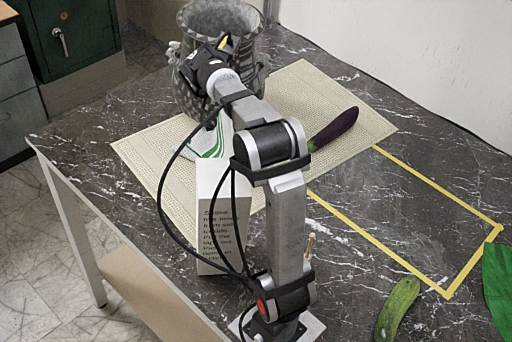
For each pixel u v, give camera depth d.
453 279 1.040
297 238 0.741
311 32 1.593
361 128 1.337
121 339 1.797
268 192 0.694
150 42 3.041
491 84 1.255
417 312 0.981
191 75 0.848
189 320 1.625
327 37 1.546
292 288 0.796
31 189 2.225
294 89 1.428
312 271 0.809
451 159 1.287
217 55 0.847
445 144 1.324
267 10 1.638
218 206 0.823
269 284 0.787
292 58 1.537
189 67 0.847
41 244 2.038
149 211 1.097
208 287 0.982
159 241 1.046
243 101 0.737
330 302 0.981
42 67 2.310
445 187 1.218
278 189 0.677
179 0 2.618
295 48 1.575
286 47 1.575
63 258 2.002
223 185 0.823
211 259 0.953
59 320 1.826
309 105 1.385
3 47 1.887
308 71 1.493
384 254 1.069
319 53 1.567
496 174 1.263
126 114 1.304
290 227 0.719
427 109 1.419
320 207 1.143
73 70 2.452
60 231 2.088
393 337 0.912
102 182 1.142
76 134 1.239
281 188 0.678
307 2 1.541
